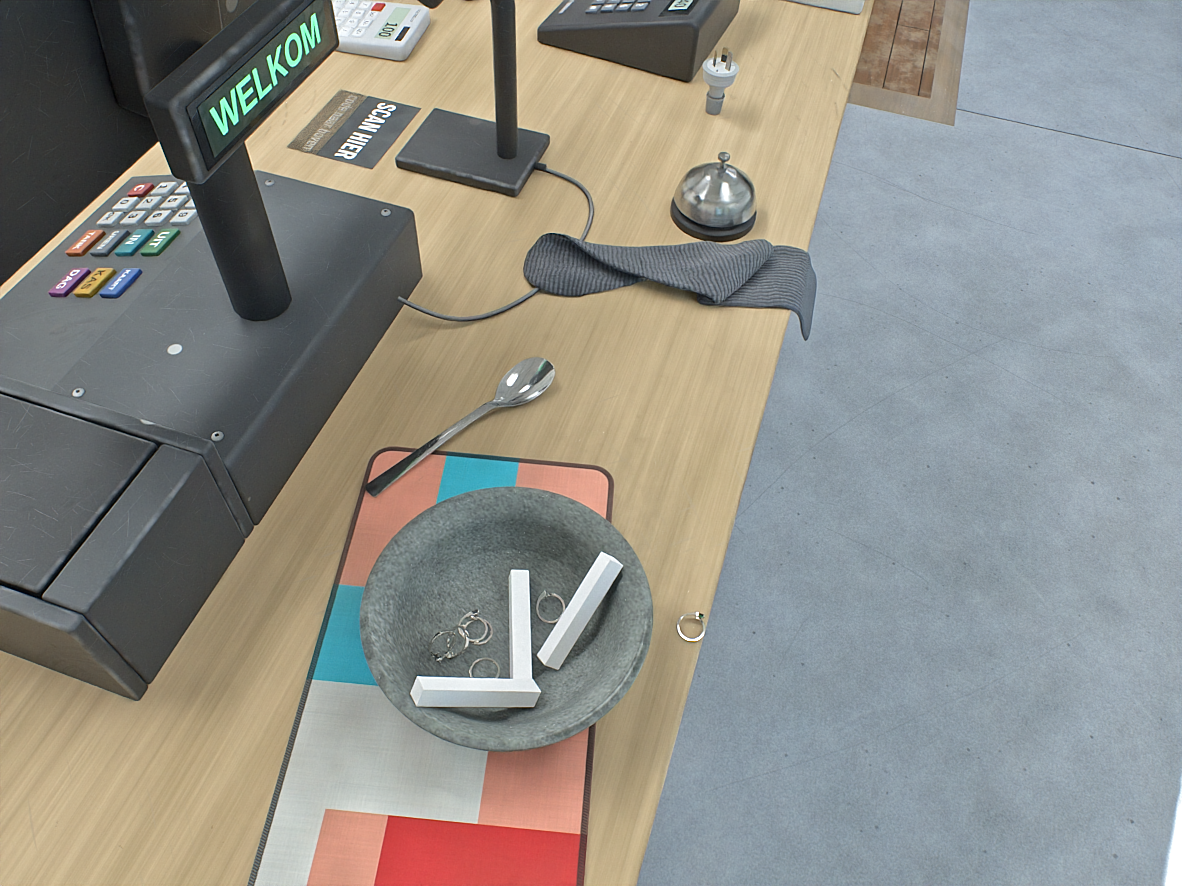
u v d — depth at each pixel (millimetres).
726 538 648
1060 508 1844
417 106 965
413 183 883
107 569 493
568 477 671
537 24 1083
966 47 2989
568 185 892
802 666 1604
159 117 442
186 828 511
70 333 653
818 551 1753
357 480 664
